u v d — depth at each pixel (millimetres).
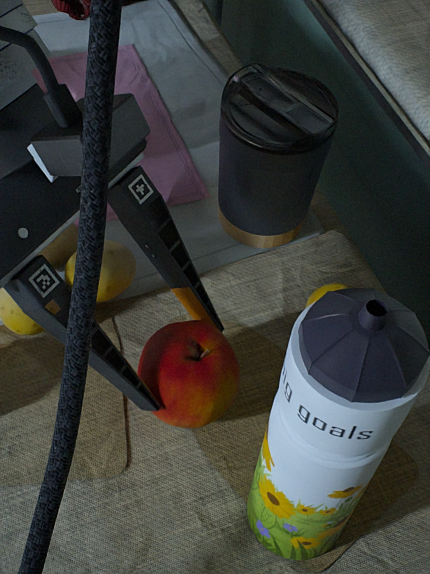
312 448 361
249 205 570
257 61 1059
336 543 476
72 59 733
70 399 364
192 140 681
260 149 519
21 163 407
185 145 676
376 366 309
